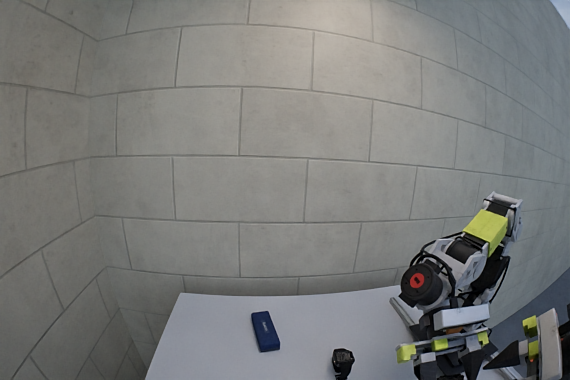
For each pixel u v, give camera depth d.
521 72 0.738
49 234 0.405
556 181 0.976
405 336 0.509
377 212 0.770
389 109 0.697
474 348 0.217
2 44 0.149
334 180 0.724
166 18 0.541
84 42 0.448
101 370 0.484
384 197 0.761
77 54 0.435
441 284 0.285
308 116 0.671
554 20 0.688
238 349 0.478
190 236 0.704
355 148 0.710
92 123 0.578
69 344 0.381
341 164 0.716
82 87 0.504
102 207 0.641
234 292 0.768
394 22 0.629
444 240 0.340
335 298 0.703
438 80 0.695
